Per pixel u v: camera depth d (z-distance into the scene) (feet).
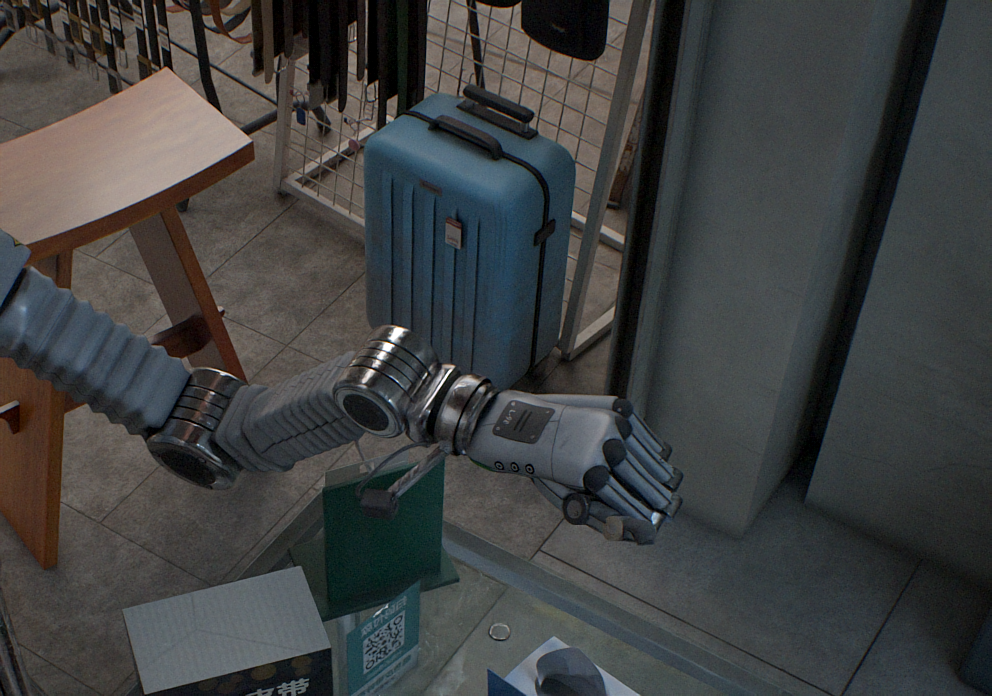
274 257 11.173
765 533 9.278
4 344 4.533
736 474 8.905
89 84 12.786
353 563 4.887
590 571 9.151
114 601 9.171
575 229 11.237
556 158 8.847
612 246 11.073
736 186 7.560
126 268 11.174
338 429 4.137
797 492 9.480
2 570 9.368
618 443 3.597
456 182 8.771
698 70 7.160
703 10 6.861
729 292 8.041
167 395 4.652
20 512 9.387
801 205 7.395
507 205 8.644
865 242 8.494
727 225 7.756
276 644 4.473
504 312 9.215
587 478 3.591
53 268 7.891
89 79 12.837
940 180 7.363
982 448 8.279
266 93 12.564
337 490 4.600
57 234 7.636
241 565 9.306
